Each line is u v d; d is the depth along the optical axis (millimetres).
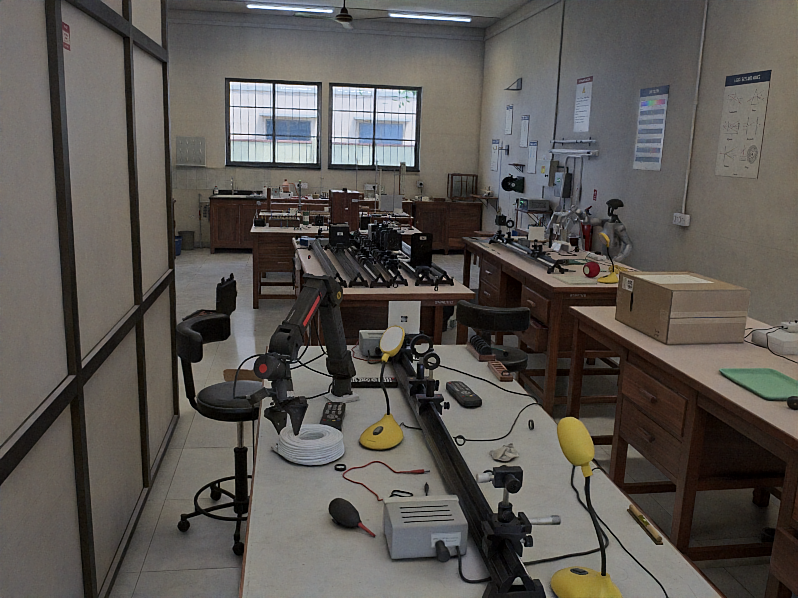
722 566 2998
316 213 9130
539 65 8908
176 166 11081
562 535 1533
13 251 1806
